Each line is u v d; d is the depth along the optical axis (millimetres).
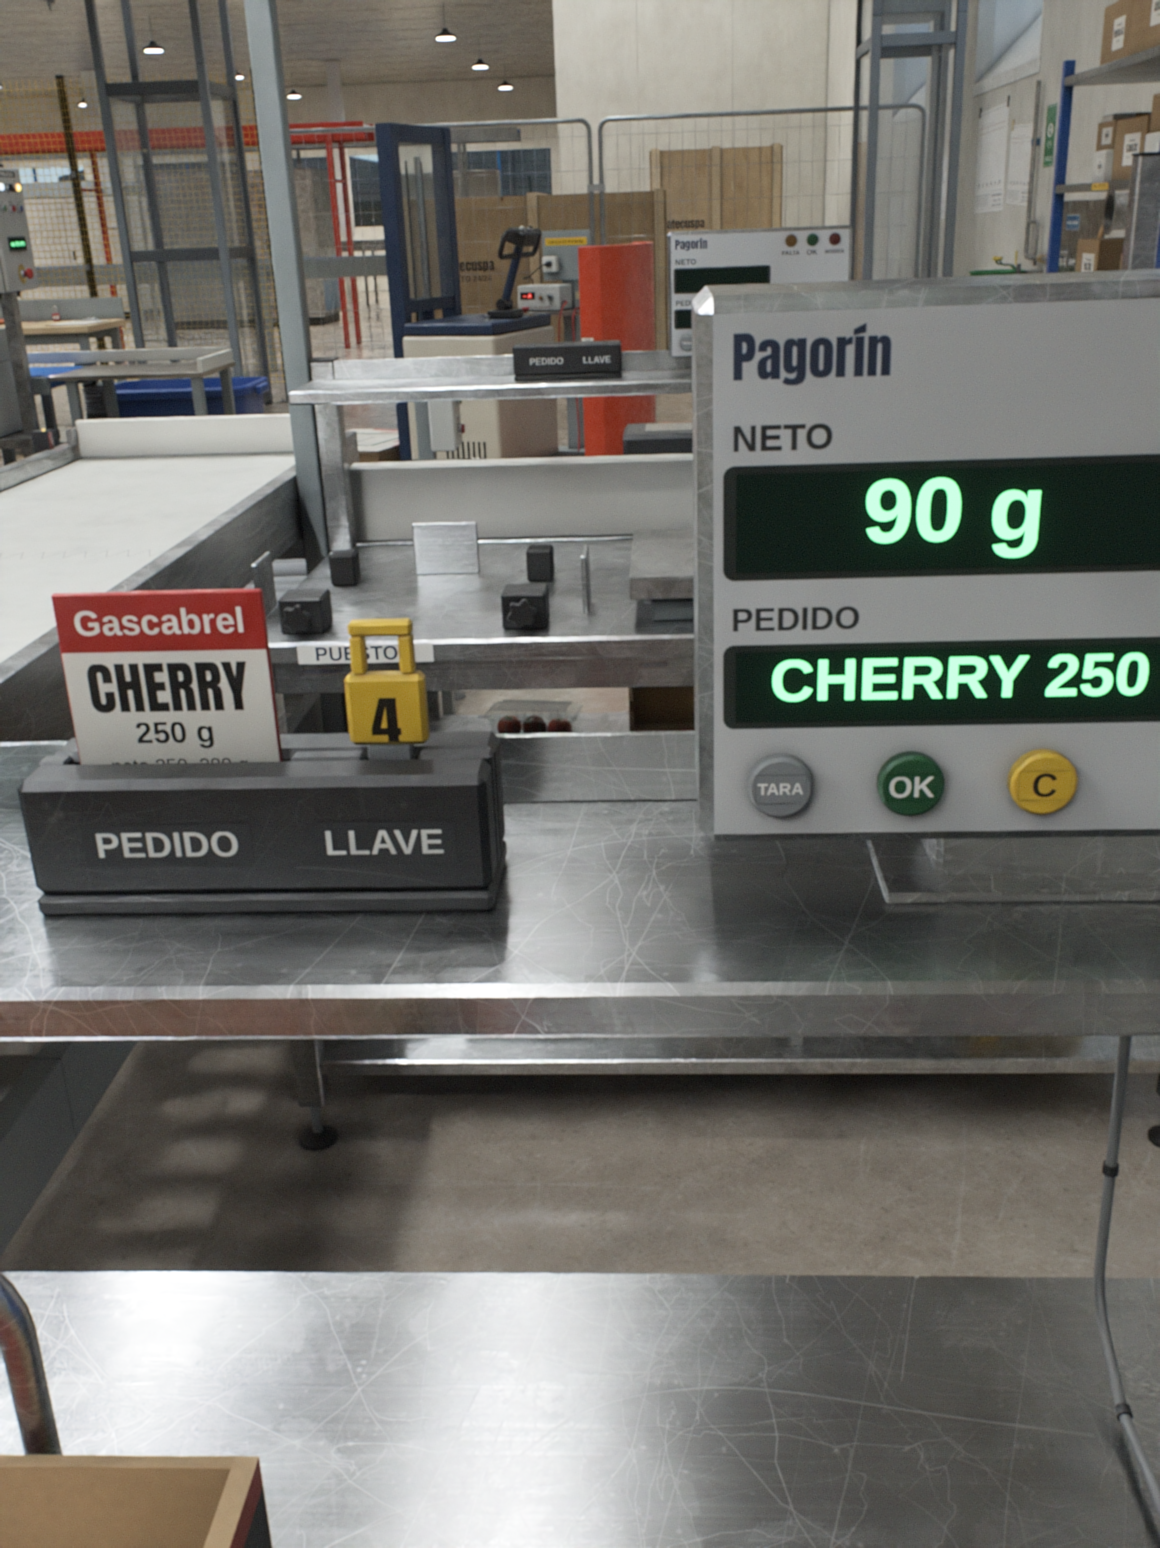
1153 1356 674
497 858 522
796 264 2110
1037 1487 608
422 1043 2171
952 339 428
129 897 512
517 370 2185
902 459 441
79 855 506
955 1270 1885
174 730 512
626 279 6712
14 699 1342
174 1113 2284
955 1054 2091
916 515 447
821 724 474
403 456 7330
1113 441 436
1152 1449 624
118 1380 683
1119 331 425
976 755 475
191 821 499
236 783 494
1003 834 487
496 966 470
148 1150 2195
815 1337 692
